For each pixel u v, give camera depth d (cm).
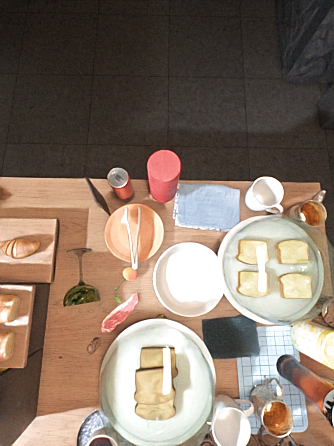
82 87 189.0
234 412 64.4
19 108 184.9
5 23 200.4
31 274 66.3
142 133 181.6
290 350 69.2
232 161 177.7
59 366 68.2
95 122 183.1
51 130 181.4
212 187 77.2
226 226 75.5
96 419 65.1
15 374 55.8
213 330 68.9
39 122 182.7
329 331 58.7
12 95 187.1
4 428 52.2
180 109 185.8
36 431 65.0
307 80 189.2
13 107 185.0
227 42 198.4
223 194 77.4
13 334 54.1
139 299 71.9
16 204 77.4
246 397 66.7
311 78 187.2
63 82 189.7
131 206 75.0
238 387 67.5
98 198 64.8
